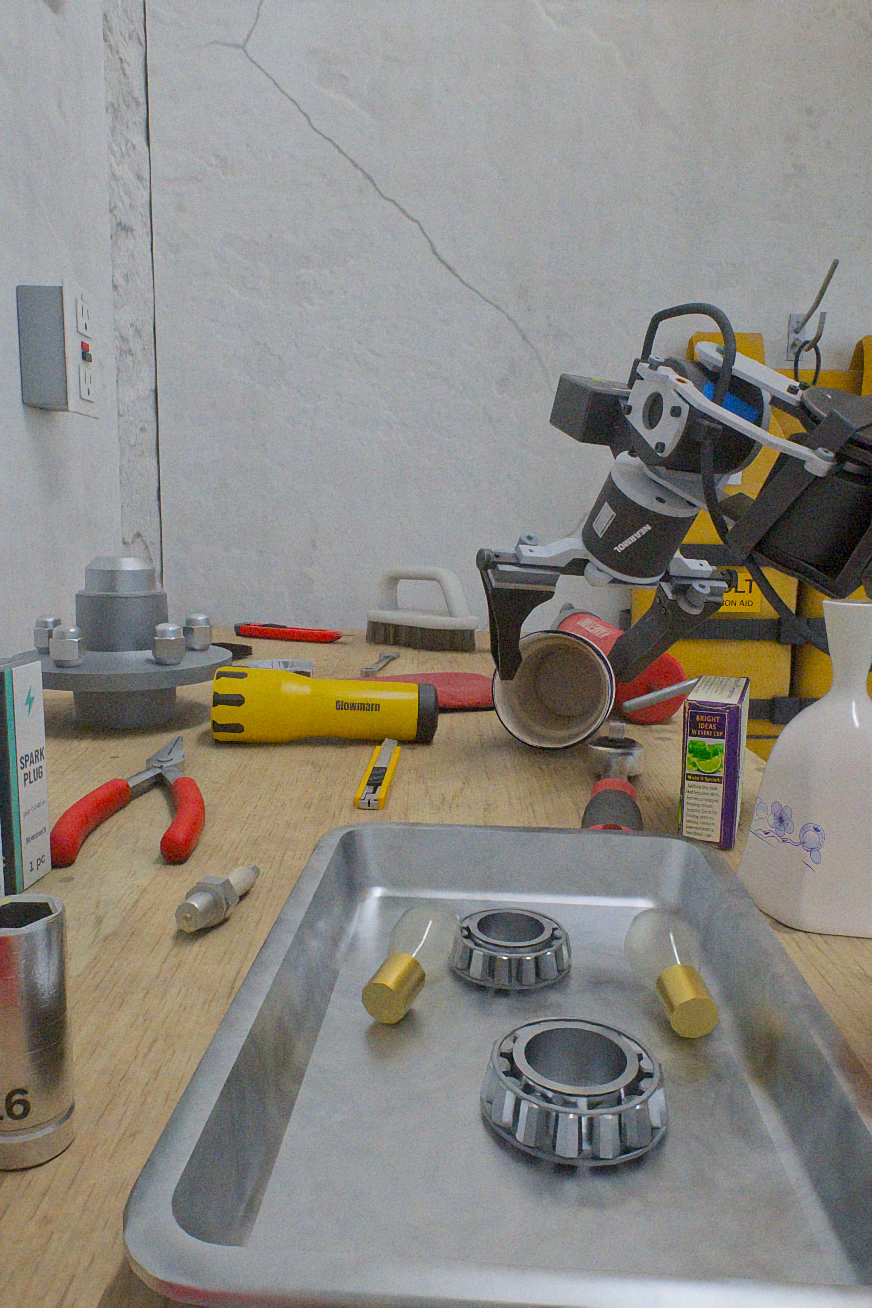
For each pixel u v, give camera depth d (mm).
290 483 1267
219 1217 195
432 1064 263
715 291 1231
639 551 526
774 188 1211
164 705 690
